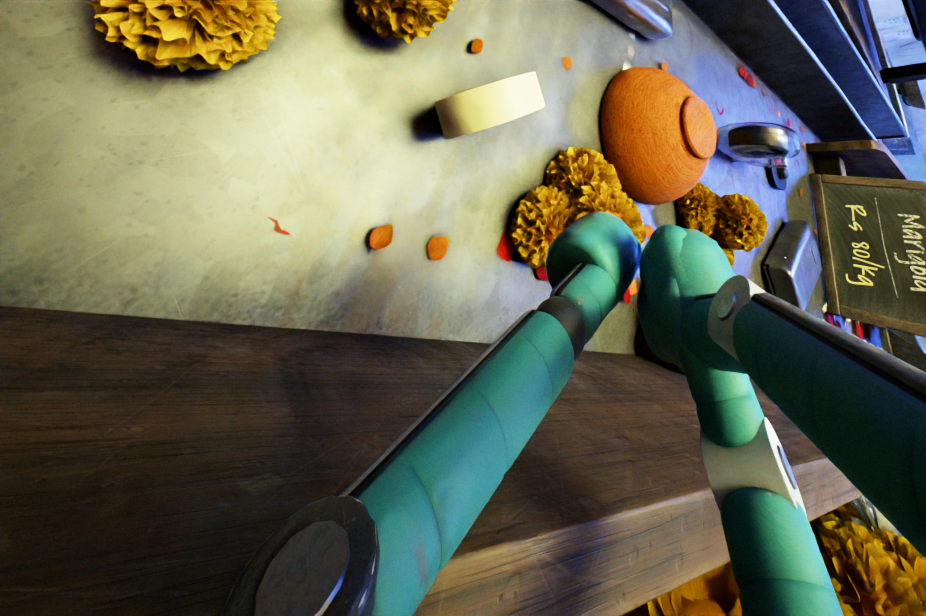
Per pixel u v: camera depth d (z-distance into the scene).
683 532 0.087
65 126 0.112
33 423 0.062
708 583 0.110
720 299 0.068
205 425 0.072
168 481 0.057
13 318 0.093
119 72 0.123
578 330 0.075
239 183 0.136
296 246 0.142
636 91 0.275
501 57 0.232
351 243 0.154
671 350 0.079
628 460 0.101
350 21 0.176
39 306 0.102
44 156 0.109
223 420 0.075
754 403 0.068
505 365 0.062
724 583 0.111
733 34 0.470
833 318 0.499
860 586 0.139
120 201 0.116
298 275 0.140
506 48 0.237
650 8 0.317
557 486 0.081
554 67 0.262
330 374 0.106
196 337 0.108
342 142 0.161
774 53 0.487
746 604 0.052
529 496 0.075
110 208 0.114
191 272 0.122
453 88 0.204
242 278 0.130
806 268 0.407
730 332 0.061
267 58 0.151
